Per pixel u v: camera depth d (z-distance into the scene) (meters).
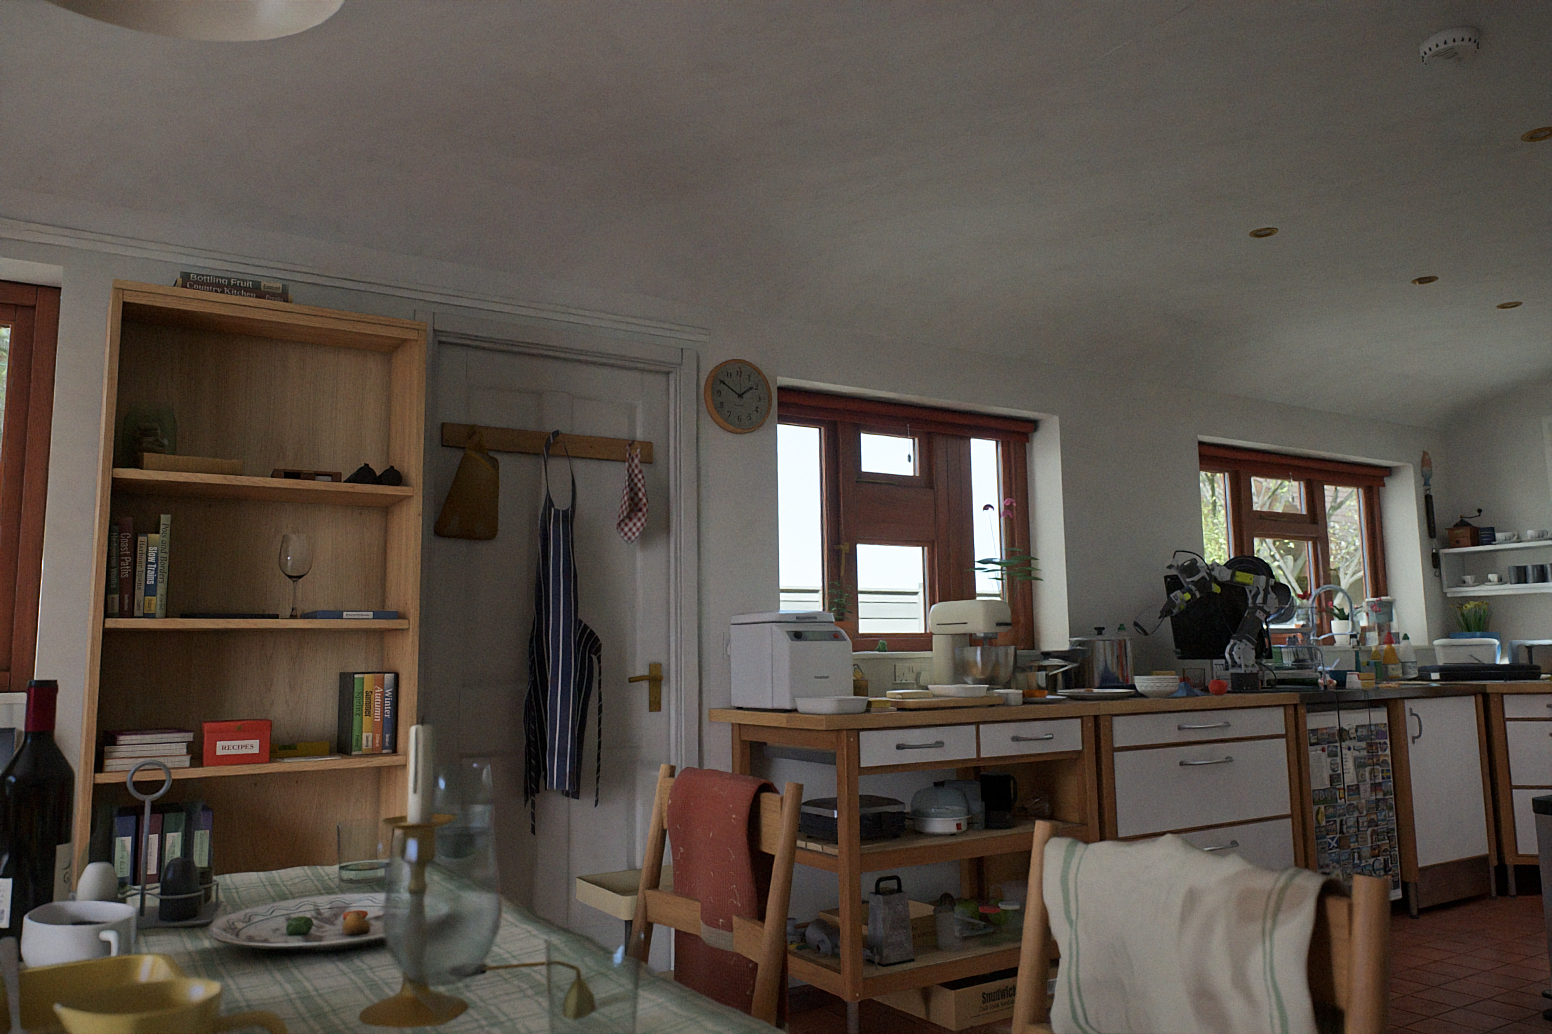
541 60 2.564
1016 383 4.580
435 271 3.362
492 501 3.299
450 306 3.373
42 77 2.571
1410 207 3.497
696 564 3.697
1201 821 3.918
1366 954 0.807
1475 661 5.605
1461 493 6.204
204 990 0.716
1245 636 4.304
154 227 2.976
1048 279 4.113
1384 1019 0.796
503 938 1.270
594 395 3.638
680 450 3.729
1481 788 4.888
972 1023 3.300
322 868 1.684
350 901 1.437
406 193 3.132
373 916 1.399
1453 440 6.255
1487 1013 3.352
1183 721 3.928
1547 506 5.843
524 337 3.473
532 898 3.354
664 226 3.468
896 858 3.218
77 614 2.785
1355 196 3.405
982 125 2.913
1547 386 5.875
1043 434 4.752
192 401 2.960
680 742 3.607
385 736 2.945
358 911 1.370
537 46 2.505
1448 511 6.215
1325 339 4.974
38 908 1.170
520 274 3.503
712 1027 0.943
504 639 3.394
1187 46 2.544
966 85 2.705
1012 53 2.563
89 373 2.858
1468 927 4.377
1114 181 3.271
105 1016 0.649
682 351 3.762
